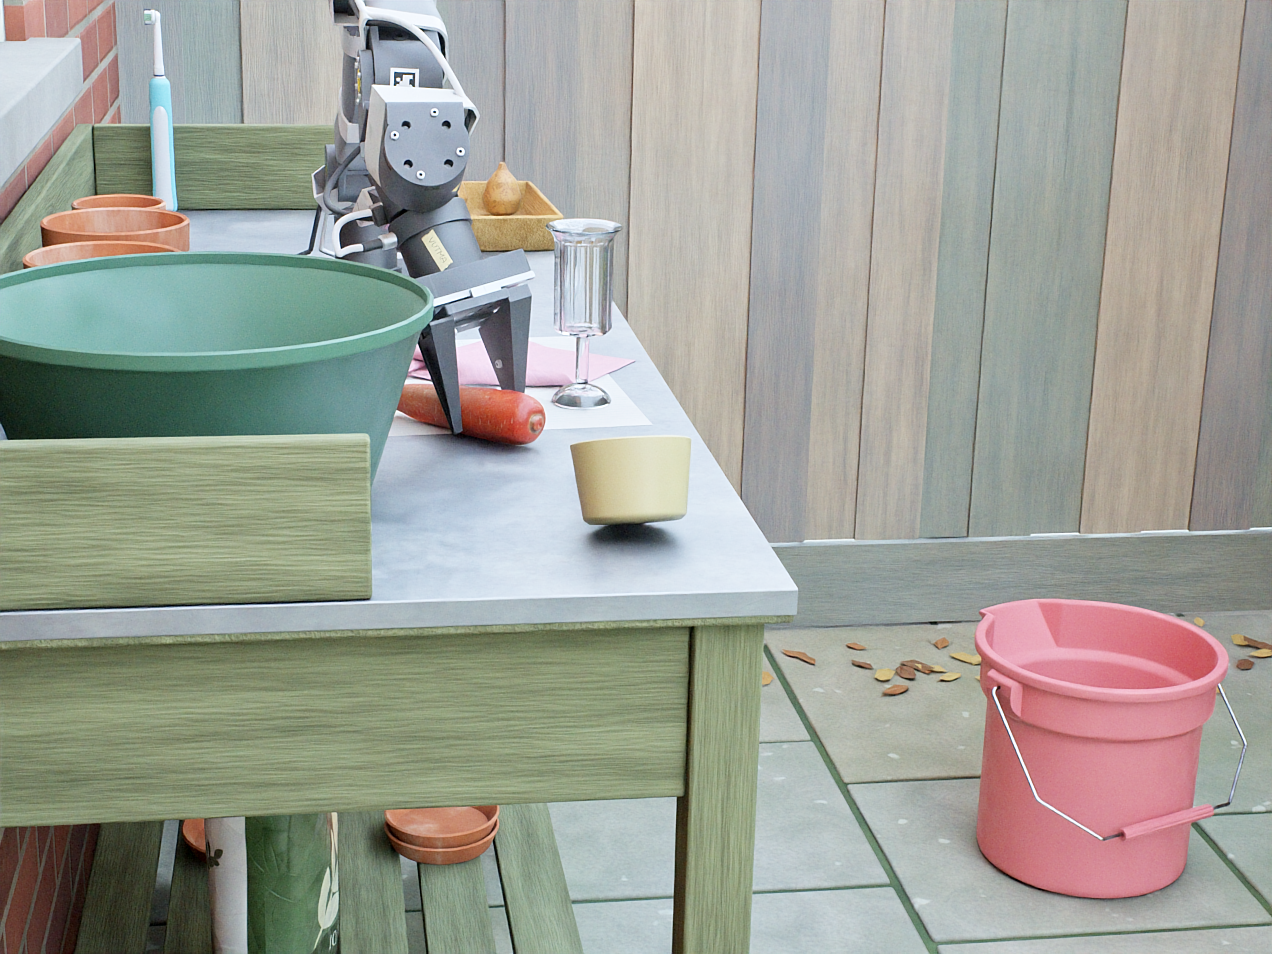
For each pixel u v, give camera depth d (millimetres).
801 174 3326
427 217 1513
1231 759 3090
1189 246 3472
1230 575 3652
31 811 1264
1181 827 2683
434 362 1548
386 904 2214
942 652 3468
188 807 1279
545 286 2089
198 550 1207
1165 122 3391
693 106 3267
